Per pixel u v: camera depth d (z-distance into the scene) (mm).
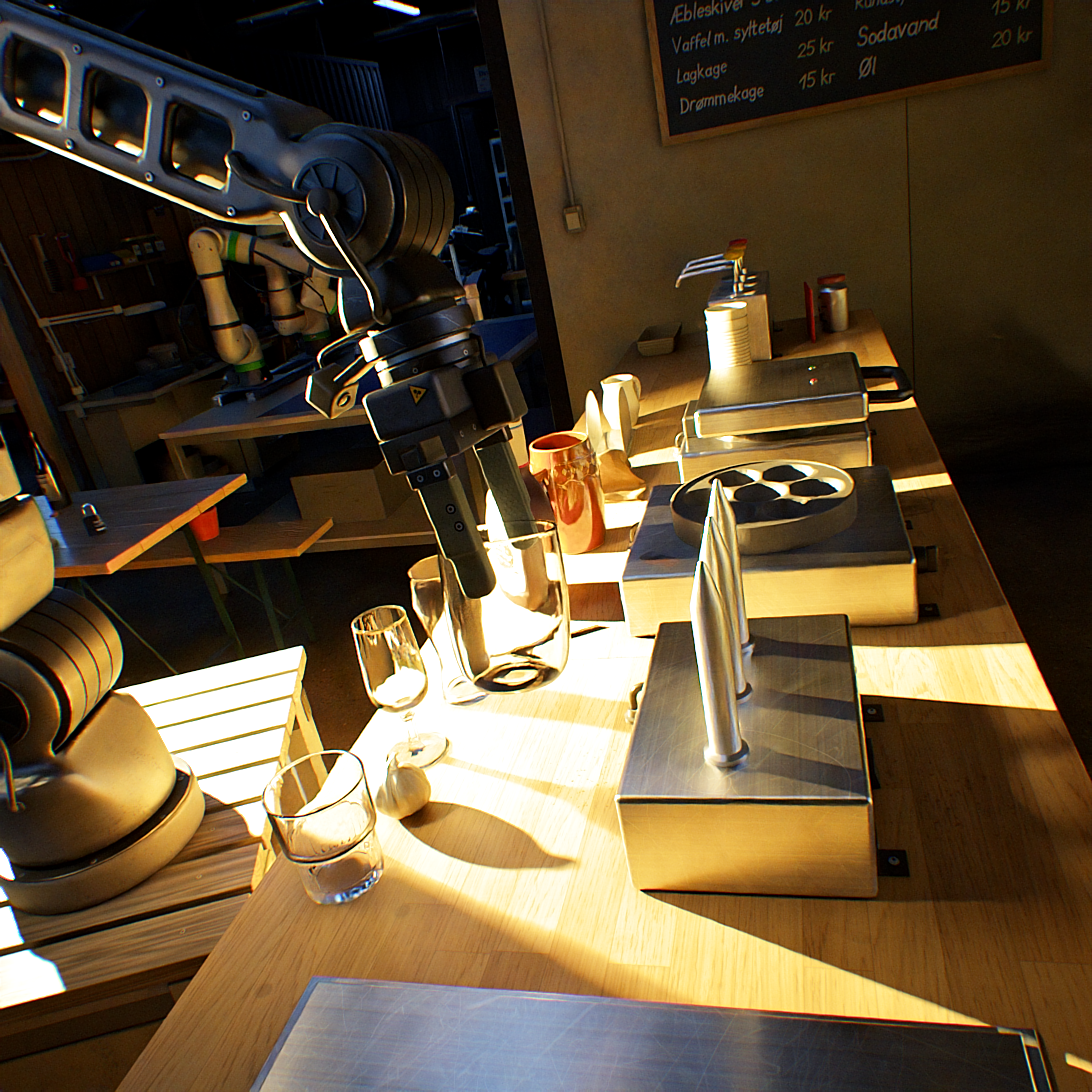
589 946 610
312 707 2803
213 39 9357
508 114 3373
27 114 536
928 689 802
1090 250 3122
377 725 918
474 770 817
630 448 1618
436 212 518
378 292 495
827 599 912
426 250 531
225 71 9527
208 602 3771
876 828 660
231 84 558
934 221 3195
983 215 3152
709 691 608
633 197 3394
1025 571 2757
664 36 3135
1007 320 3274
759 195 3291
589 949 607
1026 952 544
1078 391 3319
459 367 523
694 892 636
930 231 3211
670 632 810
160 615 3737
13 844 838
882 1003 531
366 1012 583
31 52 536
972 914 576
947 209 3170
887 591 893
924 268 3266
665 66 3173
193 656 3308
